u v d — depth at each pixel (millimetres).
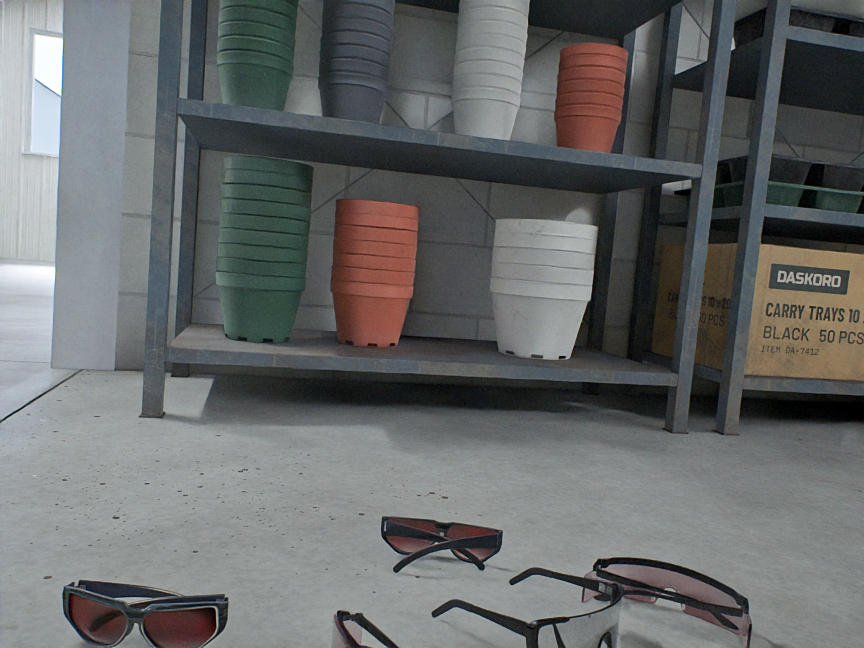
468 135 1494
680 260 2011
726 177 1922
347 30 1578
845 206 1824
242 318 1569
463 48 1641
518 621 621
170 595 648
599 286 2094
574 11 1868
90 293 1842
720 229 2143
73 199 1811
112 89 1805
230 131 1522
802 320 1773
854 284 1798
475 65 1617
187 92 1793
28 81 8198
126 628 597
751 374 1755
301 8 1860
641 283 2123
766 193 1661
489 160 1619
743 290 1673
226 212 1559
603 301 2102
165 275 1387
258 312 1564
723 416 1706
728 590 727
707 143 1614
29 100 8219
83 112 1796
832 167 1797
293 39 1551
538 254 1665
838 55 1720
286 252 1564
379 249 1623
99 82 1797
